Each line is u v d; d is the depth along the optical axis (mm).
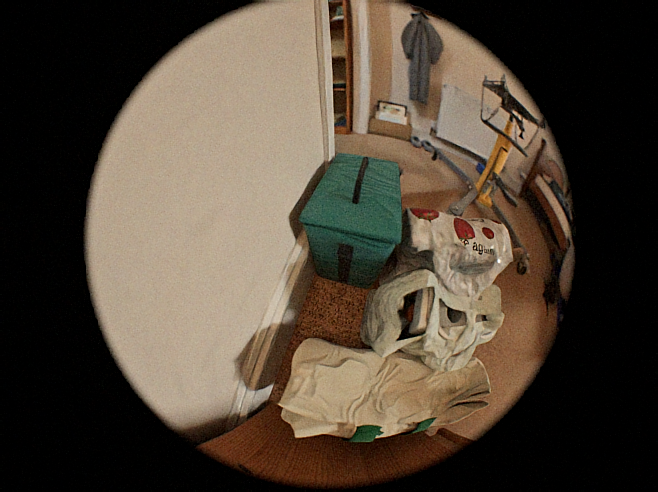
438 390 130
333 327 384
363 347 346
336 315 404
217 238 134
